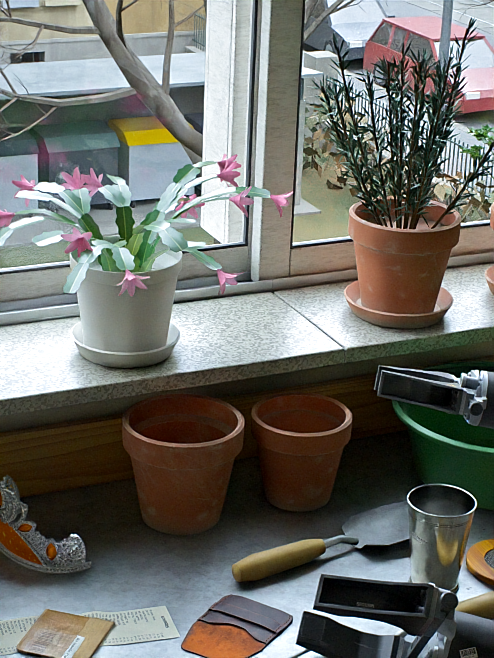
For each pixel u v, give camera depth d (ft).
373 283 6.436
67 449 6.178
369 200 6.396
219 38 6.794
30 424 6.136
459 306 6.708
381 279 6.400
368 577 5.725
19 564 5.710
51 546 5.602
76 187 6.137
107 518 6.049
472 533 6.053
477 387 5.183
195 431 6.143
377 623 5.447
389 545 5.944
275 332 6.360
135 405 6.023
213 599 5.547
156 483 5.847
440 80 6.168
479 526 6.106
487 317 6.603
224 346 6.206
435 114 6.208
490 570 5.742
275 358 6.118
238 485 6.339
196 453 5.741
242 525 6.040
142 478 5.887
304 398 6.301
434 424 6.690
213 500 5.924
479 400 5.058
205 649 5.250
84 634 5.286
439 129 6.180
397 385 5.186
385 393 5.189
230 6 6.650
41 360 6.010
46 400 5.750
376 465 6.549
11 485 6.131
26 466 6.128
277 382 6.559
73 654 5.179
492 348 6.983
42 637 5.260
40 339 6.198
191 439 6.153
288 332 6.365
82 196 6.103
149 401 6.076
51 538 5.603
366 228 6.320
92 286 5.862
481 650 3.827
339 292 6.806
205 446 5.742
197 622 5.398
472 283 6.974
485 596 5.465
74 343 6.175
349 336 6.352
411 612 3.805
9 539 5.721
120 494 6.231
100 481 6.297
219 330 6.356
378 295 6.448
